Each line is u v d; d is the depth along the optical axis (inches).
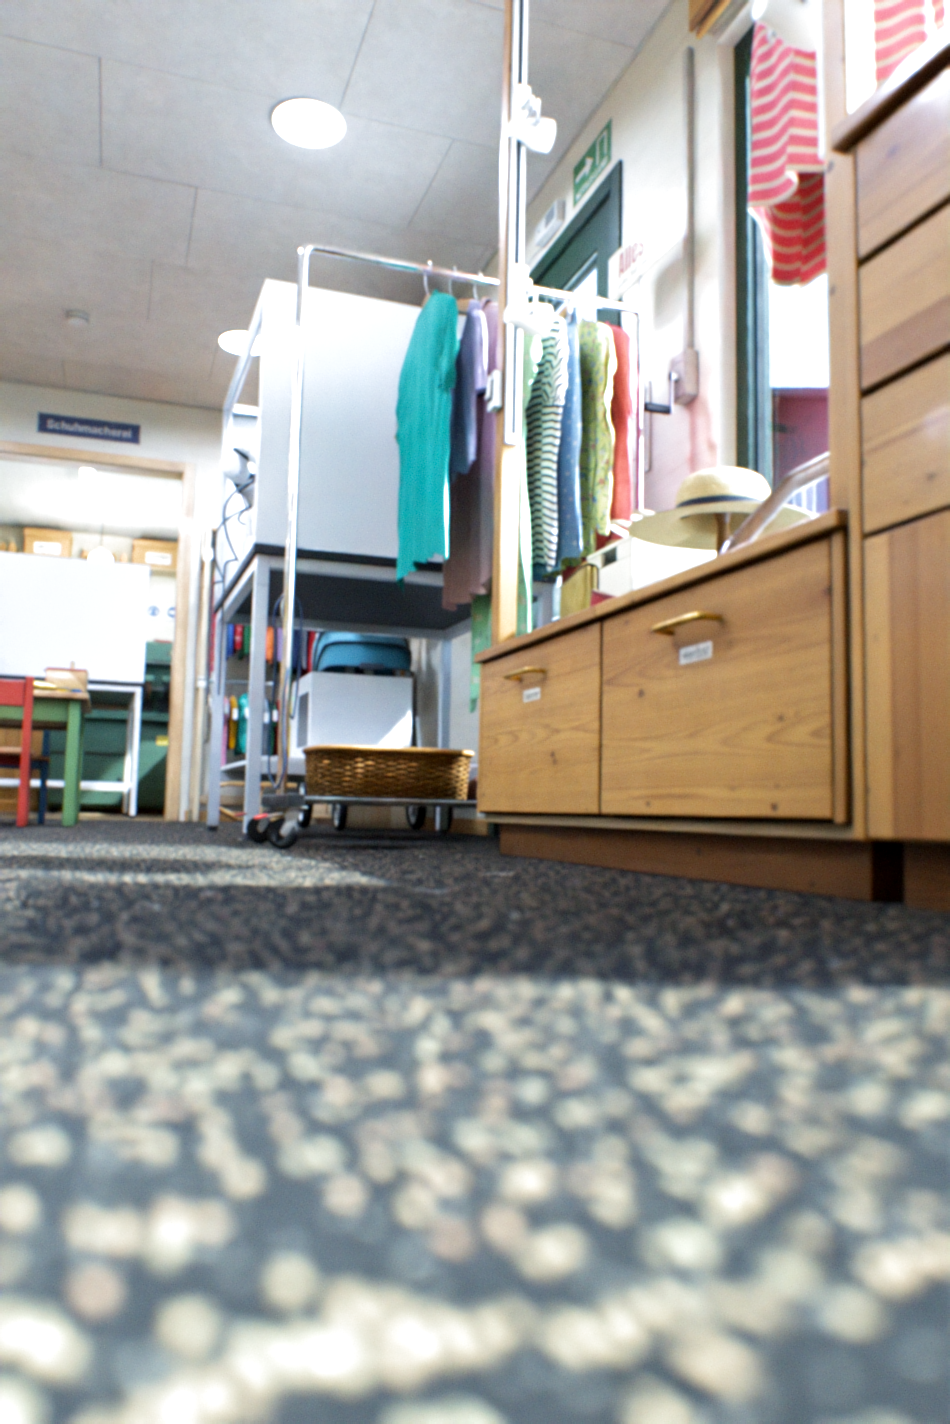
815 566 48.88
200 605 240.15
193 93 137.41
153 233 171.68
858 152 47.34
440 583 122.47
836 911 41.78
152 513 338.28
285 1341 7.20
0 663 245.20
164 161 152.25
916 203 43.62
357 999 20.28
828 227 50.64
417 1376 6.79
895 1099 13.81
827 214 50.77
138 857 71.56
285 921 33.79
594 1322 7.57
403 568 109.34
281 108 139.41
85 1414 6.26
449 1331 7.40
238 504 154.99
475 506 105.45
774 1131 12.30
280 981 22.16
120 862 65.03
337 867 65.16
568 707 74.77
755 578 53.48
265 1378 6.72
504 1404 6.49
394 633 159.63
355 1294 7.93
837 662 47.06
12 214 166.76
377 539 119.61
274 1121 12.28
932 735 41.31
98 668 252.49
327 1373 6.80
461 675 181.21
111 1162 10.72
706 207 110.48
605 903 43.29
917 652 42.32
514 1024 18.23
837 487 49.06
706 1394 6.65
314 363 118.79
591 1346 7.23
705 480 79.60
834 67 50.77
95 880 49.54
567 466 104.62
